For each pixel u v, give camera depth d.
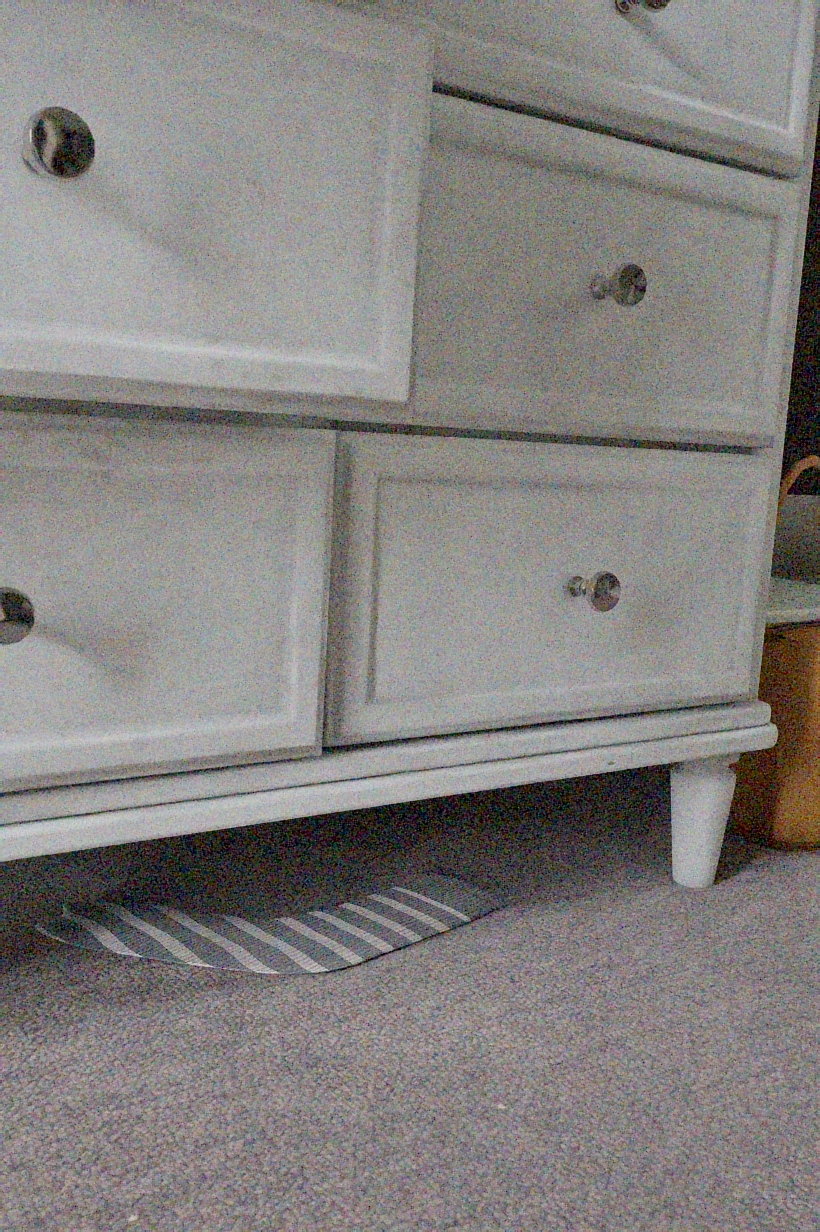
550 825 1.099
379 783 0.720
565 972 0.792
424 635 0.735
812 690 1.032
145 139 0.497
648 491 0.822
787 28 0.824
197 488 0.620
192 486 0.619
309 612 0.664
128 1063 0.649
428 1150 0.585
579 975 0.789
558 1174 0.571
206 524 0.627
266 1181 0.554
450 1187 0.557
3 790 0.592
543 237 0.737
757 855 1.048
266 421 0.671
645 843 1.063
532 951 0.822
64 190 0.483
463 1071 0.660
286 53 0.526
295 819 1.075
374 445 0.690
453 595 0.743
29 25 0.465
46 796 0.611
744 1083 0.664
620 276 0.735
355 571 0.694
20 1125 0.587
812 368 1.189
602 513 0.801
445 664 0.748
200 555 0.628
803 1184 0.574
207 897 0.885
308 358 0.553
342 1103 0.622
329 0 0.533
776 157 0.837
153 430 0.603
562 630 0.798
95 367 0.496
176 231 0.511
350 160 0.551
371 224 0.563
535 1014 0.731
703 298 0.821
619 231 0.770
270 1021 0.704
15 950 0.779
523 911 0.892
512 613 0.772
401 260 0.569
